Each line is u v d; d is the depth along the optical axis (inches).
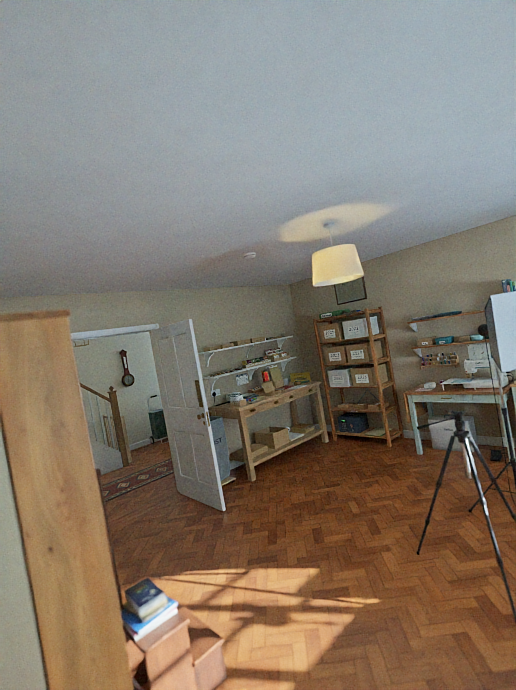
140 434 287.00
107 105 45.84
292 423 234.76
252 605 95.86
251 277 192.56
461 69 51.22
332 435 228.73
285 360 222.31
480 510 120.79
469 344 172.51
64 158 55.58
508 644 73.65
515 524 110.60
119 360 282.09
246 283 210.23
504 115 66.57
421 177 90.03
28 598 52.39
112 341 280.07
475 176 96.51
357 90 51.58
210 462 152.81
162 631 69.66
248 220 99.16
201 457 158.67
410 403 174.77
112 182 65.39
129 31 36.19
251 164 67.67
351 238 142.69
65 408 59.97
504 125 70.48
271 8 36.40
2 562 50.88
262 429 209.62
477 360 158.90
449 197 111.22
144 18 35.10
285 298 242.45
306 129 59.17
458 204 121.03
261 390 213.13
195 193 76.00
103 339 275.83
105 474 231.16
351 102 54.12
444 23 42.39
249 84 46.48
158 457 247.98
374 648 77.58
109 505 179.79
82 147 53.59
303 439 204.41
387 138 67.07
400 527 118.83
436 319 181.65
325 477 167.57
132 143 54.69
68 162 56.82
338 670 74.14
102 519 61.98
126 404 282.18
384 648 77.19
